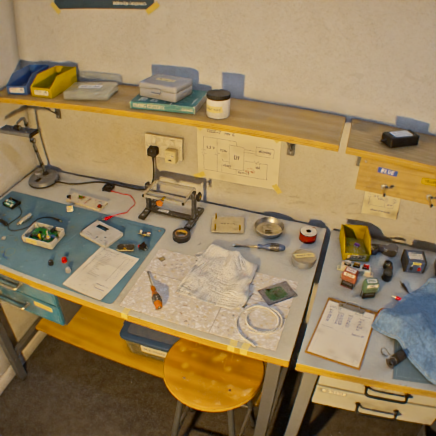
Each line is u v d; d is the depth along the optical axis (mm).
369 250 1400
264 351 1118
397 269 1376
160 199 1498
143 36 1402
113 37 1438
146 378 2018
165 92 1310
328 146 1170
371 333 1160
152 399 1921
